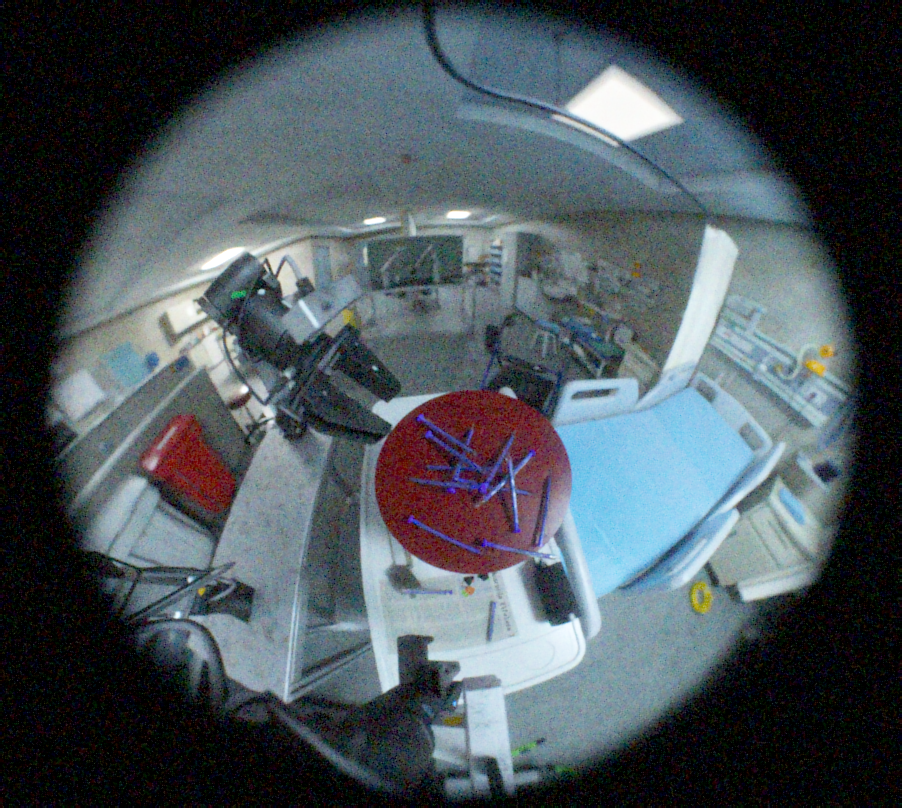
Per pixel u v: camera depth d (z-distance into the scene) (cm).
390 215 408.2
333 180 110.8
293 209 169.3
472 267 722.7
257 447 157.7
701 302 74.9
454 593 30.5
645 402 113.8
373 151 78.1
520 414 32.0
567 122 43.0
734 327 62.6
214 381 267.2
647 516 57.8
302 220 235.6
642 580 37.2
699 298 75.6
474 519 23.9
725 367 79.7
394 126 52.3
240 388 147.3
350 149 67.5
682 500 57.0
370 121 43.4
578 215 220.3
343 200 207.3
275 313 13.2
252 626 13.0
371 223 479.0
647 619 45.1
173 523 35.4
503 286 509.5
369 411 18.8
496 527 23.2
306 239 352.7
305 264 396.3
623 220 145.6
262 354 13.9
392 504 25.1
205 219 64.6
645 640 35.0
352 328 23.2
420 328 368.2
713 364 92.3
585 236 227.7
